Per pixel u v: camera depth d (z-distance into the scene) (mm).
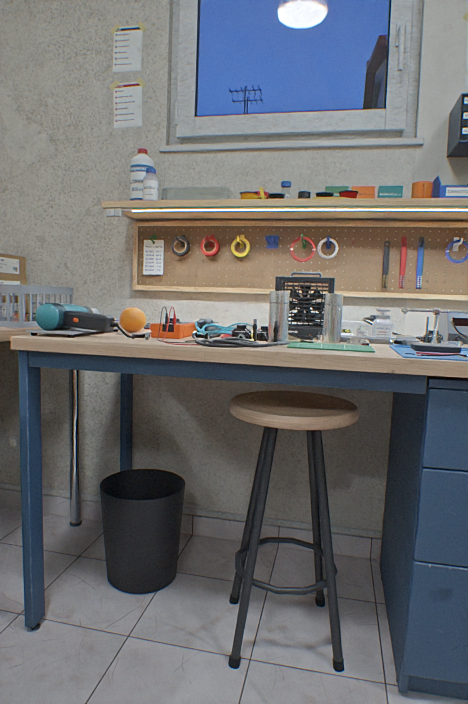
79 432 1727
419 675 988
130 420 1697
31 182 1739
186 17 1566
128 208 1444
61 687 1020
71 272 1740
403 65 1442
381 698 1019
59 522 1779
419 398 1017
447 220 1457
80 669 1074
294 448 1629
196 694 1017
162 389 1710
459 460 929
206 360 987
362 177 1497
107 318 1105
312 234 1524
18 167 1744
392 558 1256
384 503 1583
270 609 1317
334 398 1218
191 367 1025
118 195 1673
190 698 1006
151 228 1634
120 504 1318
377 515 1592
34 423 1143
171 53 1617
